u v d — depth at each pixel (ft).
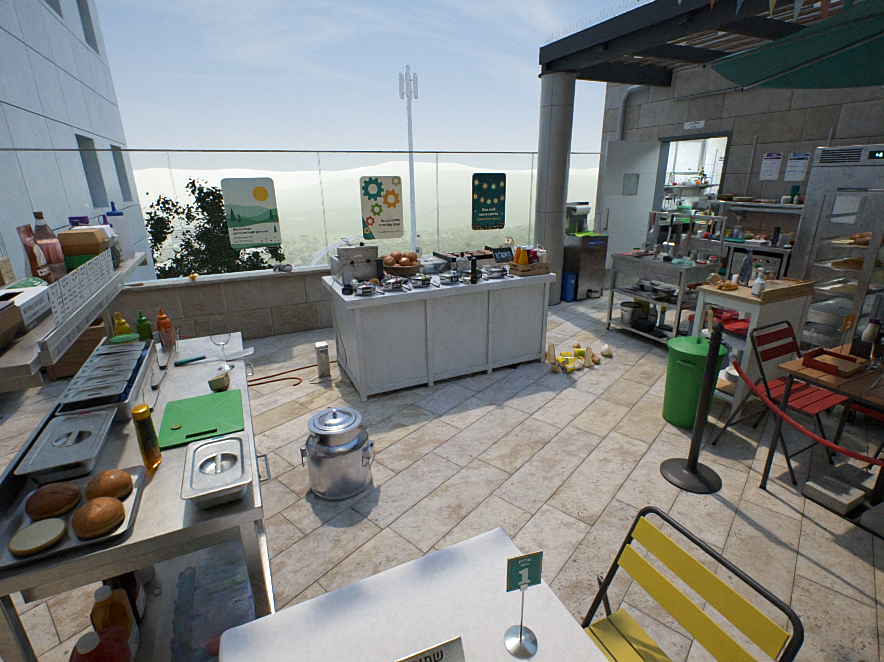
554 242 18.869
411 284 12.096
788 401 8.264
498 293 12.501
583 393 11.846
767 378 10.386
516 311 12.945
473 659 3.021
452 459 9.186
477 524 7.469
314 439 7.950
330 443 7.823
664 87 20.555
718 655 3.311
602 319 17.792
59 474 3.999
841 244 9.974
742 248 17.267
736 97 17.905
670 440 9.717
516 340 13.249
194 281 14.856
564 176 18.116
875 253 9.374
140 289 14.266
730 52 17.486
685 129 20.045
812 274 14.589
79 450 4.174
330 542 7.149
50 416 4.755
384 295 11.026
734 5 11.223
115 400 5.076
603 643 4.069
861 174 13.097
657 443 9.617
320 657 3.049
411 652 3.072
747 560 6.698
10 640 3.264
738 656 3.213
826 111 15.354
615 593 6.207
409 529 7.387
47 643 5.657
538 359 13.917
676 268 13.513
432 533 7.297
